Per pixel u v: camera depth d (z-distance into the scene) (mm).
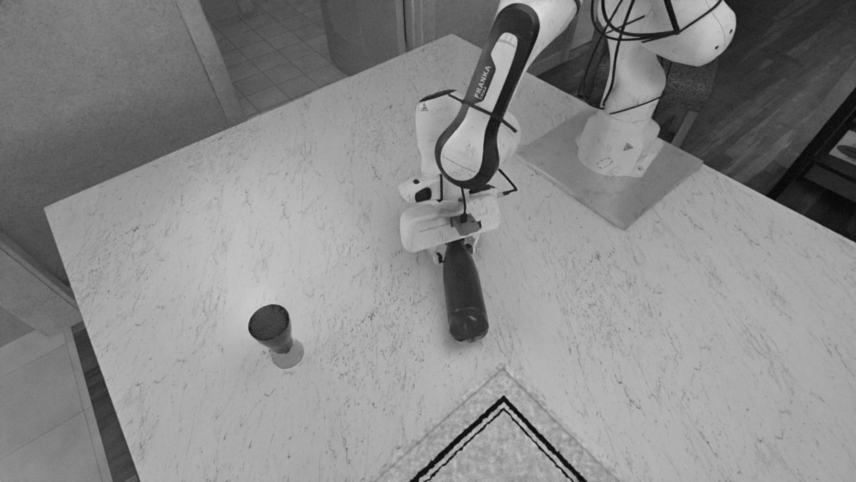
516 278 869
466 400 713
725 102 2444
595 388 725
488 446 668
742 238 919
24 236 1446
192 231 970
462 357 765
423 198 769
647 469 646
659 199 987
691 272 868
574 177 1027
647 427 684
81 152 1400
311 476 651
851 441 663
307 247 933
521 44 553
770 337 775
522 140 1147
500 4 573
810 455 653
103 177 1487
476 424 689
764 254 891
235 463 665
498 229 952
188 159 1131
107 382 752
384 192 1035
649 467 648
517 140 715
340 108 1261
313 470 656
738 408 699
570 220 964
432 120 718
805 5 3192
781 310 809
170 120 1510
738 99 2459
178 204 1026
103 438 1374
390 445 676
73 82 1276
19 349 1578
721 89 2527
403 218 814
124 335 809
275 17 3283
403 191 781
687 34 739
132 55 1326
